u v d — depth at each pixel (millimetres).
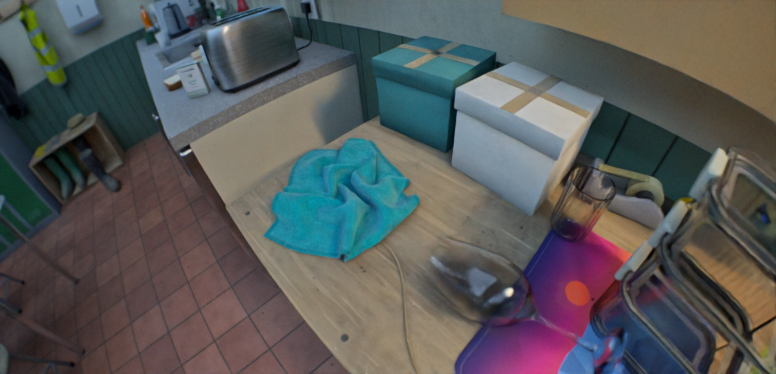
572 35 428
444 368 283
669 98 353
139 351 1015
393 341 310
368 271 379
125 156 2227
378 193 423
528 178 393
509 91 402
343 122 1022
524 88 407
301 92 837
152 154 2195
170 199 1759
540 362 272
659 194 359
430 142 556
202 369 990
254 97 735
